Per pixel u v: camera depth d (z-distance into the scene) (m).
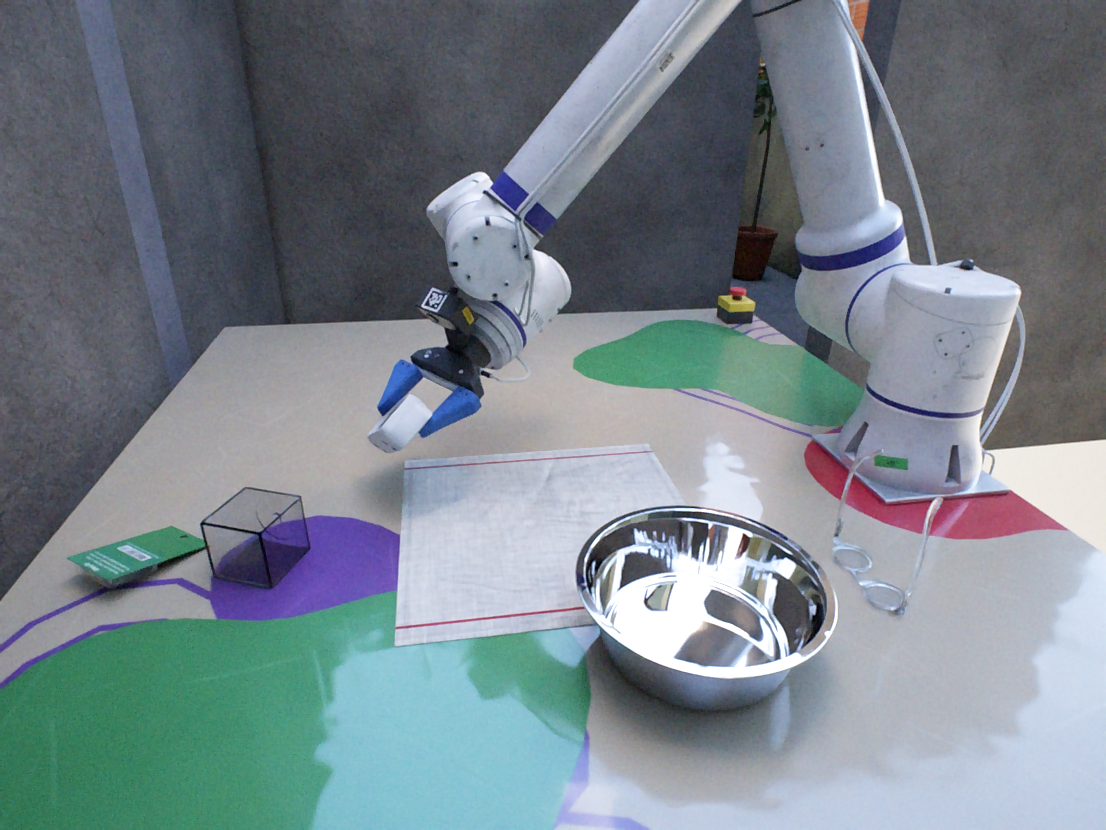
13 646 0.661
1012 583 0.779
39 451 0.930
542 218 0.786
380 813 0.517
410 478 0.965
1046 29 1.903
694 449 1.063
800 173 0.984
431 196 2.537
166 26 1.528
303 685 0.627
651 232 2.763
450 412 0.859
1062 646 0.688
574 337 1.540
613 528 0.725
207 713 0.596
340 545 0.822
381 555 0.806
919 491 0.938
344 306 2.653
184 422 1.115
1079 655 0.677
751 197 5.554
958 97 1.942
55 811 0.511
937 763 0.564
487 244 0.758
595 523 0.873
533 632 0.695
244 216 2.111
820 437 1.089
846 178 0.954
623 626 0.698
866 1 3.981
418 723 0.592
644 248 2.787
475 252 0.760
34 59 0.978
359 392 1.239
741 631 0.695
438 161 2.488
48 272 0.982
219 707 0.602
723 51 2.511
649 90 0.745
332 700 0.612
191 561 0.788
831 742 0.581
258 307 2.214
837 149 0.934
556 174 0.726
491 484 0.955
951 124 1.974
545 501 0.918
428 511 0.891
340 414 1.153
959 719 0.605
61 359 1.003
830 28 0.860
